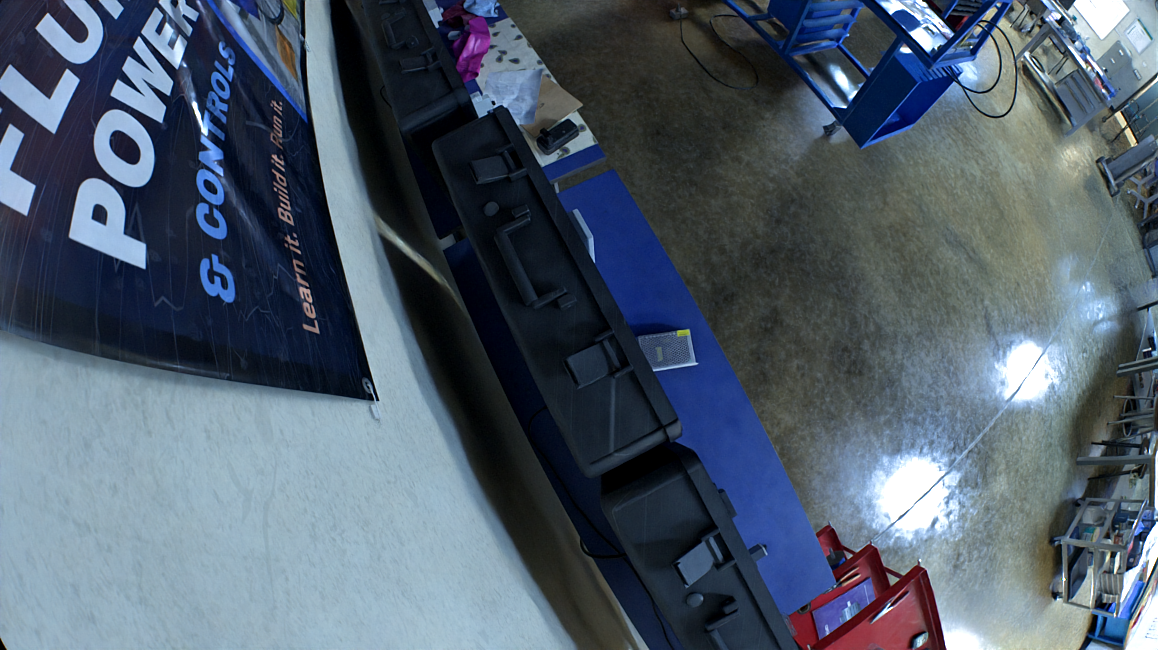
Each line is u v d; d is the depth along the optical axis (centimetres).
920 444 179.3
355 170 83.2
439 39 84.1
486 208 71.2
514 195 72.4
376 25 86.8
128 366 14.9
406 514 43.8
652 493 61.6
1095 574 99.8
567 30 236.8
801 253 201.8
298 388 34.1
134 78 16.4
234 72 36.8
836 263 200.7
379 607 29.0
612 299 68.4
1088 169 230.9
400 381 62.7
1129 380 178.1
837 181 211.6
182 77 24.6
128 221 16.6
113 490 10.2
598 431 63.8
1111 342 187.5
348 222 68.3
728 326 193.9
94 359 11.8
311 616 20.9
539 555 81.2
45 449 5.9
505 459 98.6
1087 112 188.6
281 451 28.6
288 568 21.9
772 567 102.3
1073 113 209.6
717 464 109.4
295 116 55.1
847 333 192.7
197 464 18.4
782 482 107.9
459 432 77.8
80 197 11.2
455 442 72.9
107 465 10.5
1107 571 97.5
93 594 5.2
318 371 39.0
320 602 22.8
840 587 122.2
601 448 63.2
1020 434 176.8
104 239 13.8
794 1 192.4
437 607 37.5
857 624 88.0
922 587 93.1
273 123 47.0
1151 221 210.6
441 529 49.8
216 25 31.5
